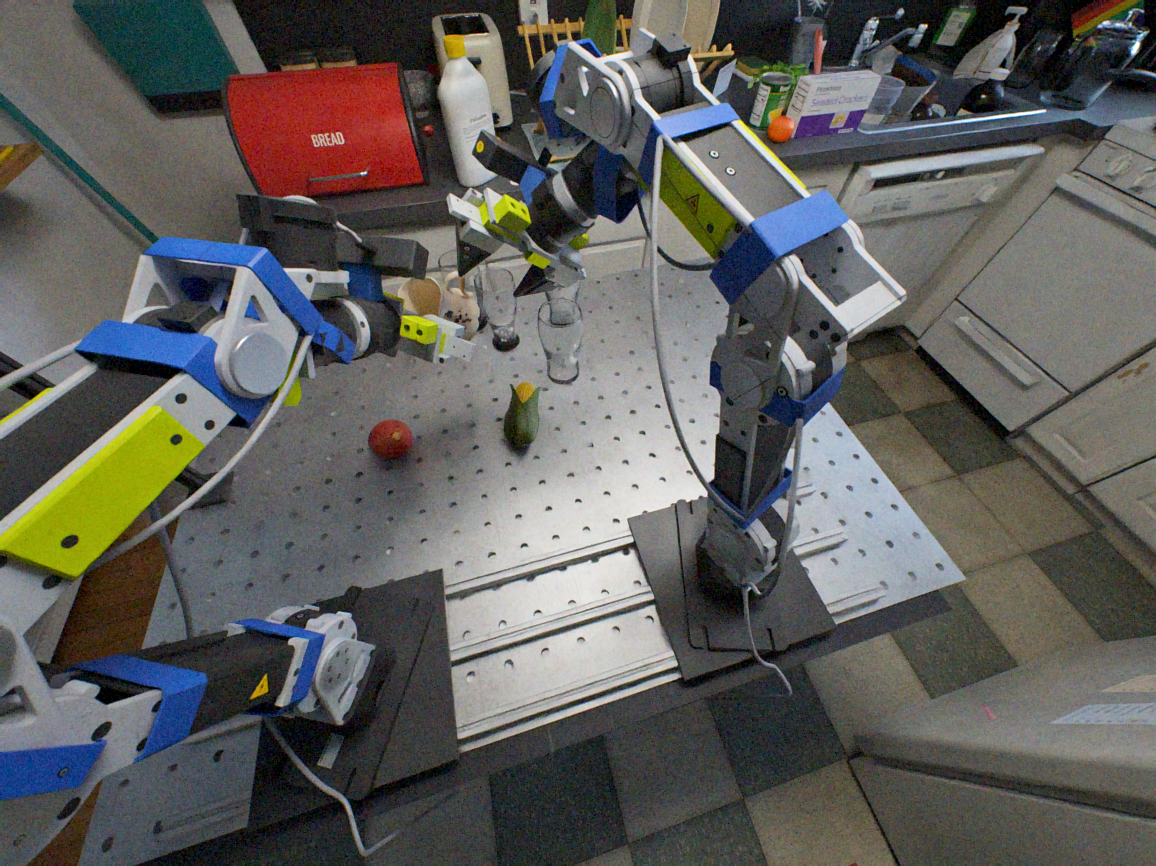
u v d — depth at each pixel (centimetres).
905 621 59.0
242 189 131.1
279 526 66.4
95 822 46.5
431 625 55.8
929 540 65.5
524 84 128.2
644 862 96.0
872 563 63.4
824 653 56.6
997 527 142.8
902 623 58.8
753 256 26.0
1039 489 151.2
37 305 94.2
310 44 109.2
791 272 25.1
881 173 111.5
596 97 31.0
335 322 35.4
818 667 118.6
